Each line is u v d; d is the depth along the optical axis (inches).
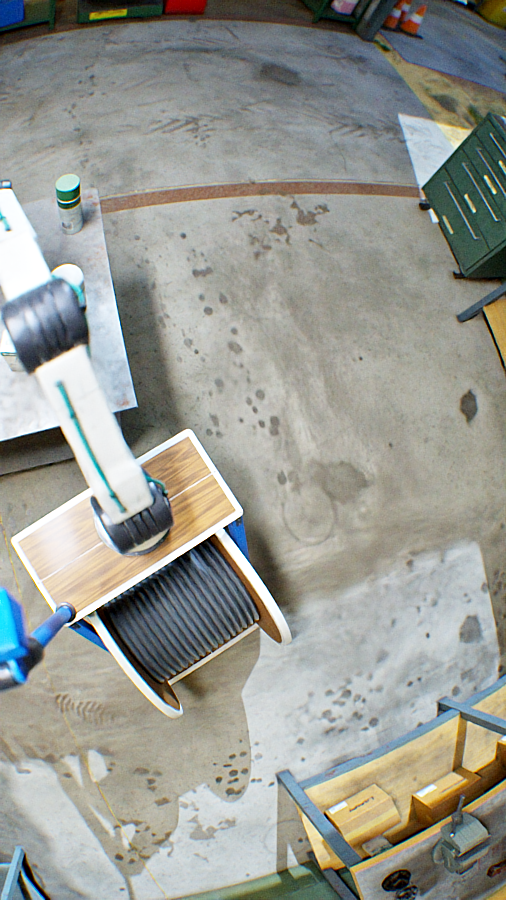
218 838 66.50
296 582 79.61
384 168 104.00
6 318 20.99
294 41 109.93
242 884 64.23
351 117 105.87
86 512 42.06
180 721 70.11
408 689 81.30
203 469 45.65
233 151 92.92
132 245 82.62
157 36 96.70
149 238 83.76
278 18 112.20
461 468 92.43
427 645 83.85
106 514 33.21
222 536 49.32
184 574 51.77
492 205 80.62
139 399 78.17
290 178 95.17
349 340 90.60
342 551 82.69
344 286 92.77
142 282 81.85
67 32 89.71
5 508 69.15
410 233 101.06
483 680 85.89
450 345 97.41
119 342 45.51
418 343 95.03
